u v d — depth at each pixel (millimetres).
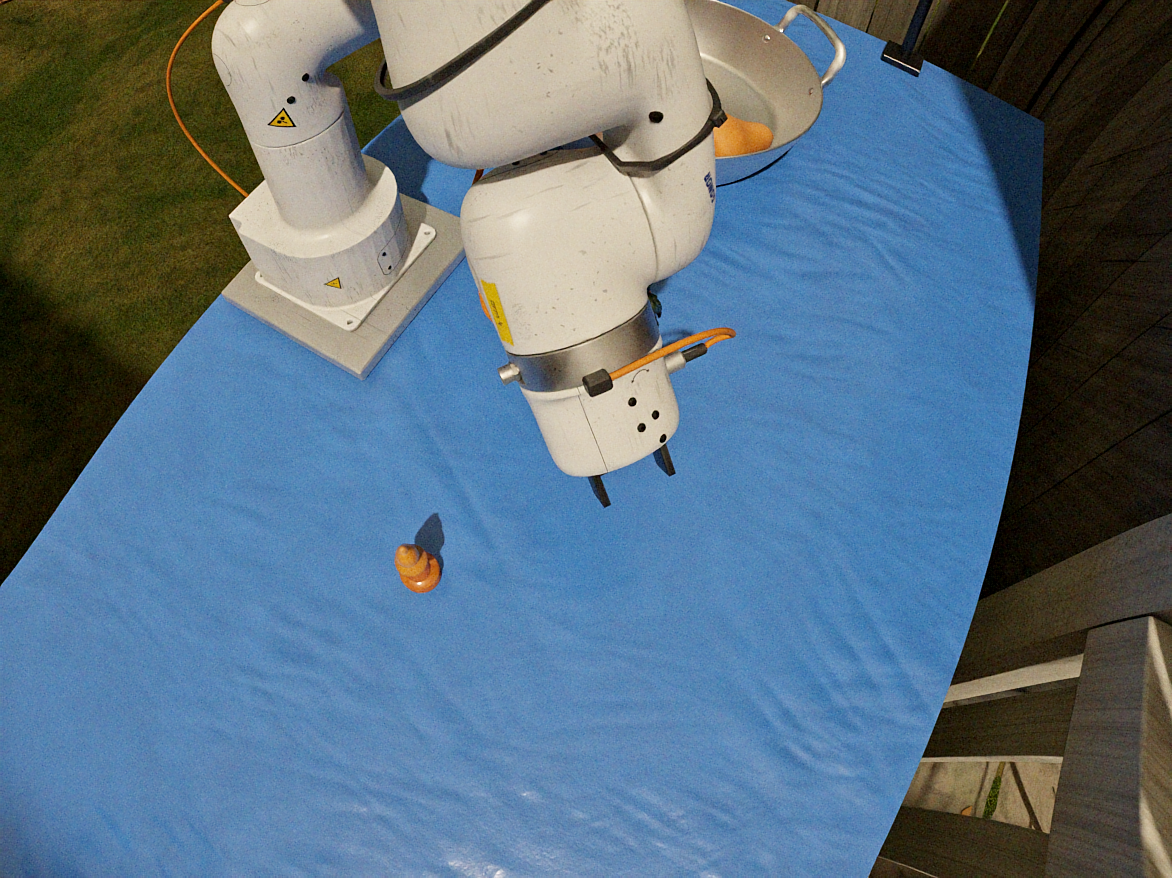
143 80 1966
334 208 492
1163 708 353
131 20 2192
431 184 658
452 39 206
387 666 450
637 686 449
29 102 1940
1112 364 612
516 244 289
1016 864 423
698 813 406
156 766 401
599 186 291
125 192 1682
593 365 314
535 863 389
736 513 507
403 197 631
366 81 1874
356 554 487
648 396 343
